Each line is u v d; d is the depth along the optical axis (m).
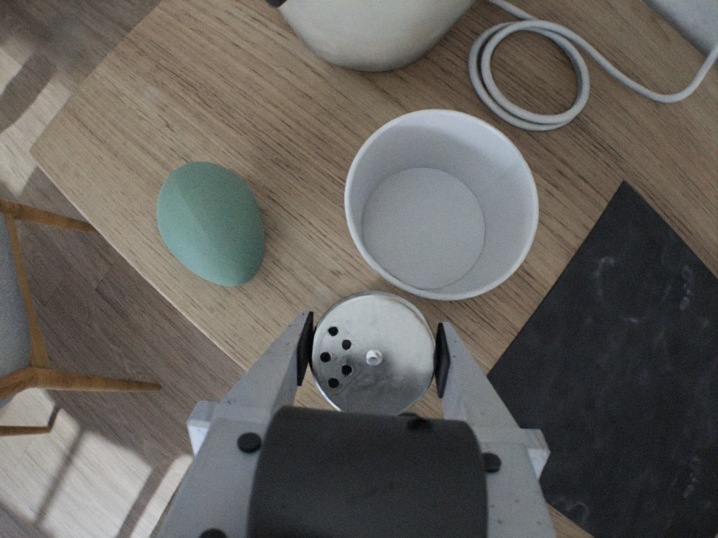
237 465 0.094
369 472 0.073
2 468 0.994
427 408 0.264
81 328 1.042
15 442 1.004
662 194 0.282
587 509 0.258
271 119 0.278
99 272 1.057
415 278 0.264
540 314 0.269
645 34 0.295
